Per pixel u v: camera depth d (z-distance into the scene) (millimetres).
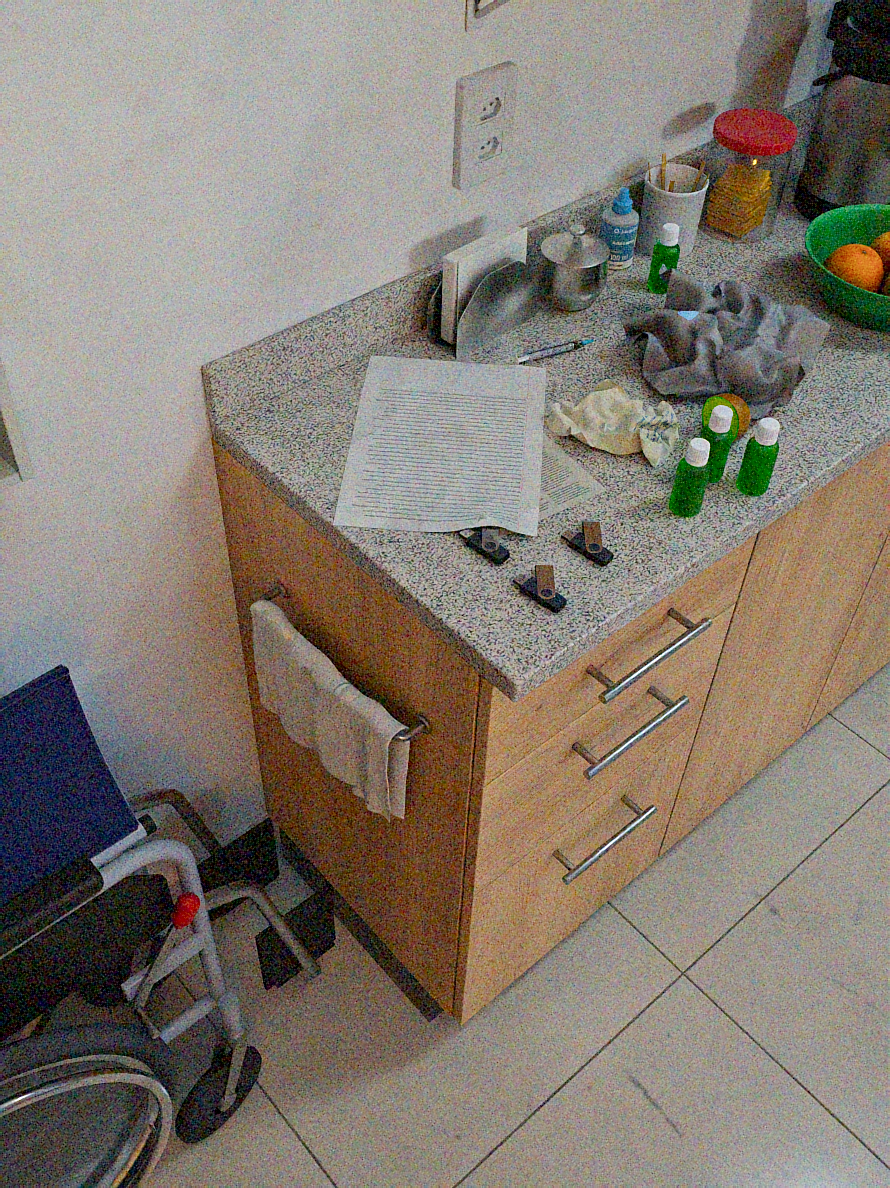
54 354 1129
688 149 1629
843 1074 1730
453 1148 1645
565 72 1377
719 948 1862
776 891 1934
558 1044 1750
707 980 1825
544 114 1395
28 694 1075
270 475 1255
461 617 1114
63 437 1193
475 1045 1745
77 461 1223
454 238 1413
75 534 1279
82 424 1199
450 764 1254
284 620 1337
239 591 1500
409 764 1341
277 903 1896
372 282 1363
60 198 1040
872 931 1889
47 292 1085
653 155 1584
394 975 1789
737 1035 1766
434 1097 1692
